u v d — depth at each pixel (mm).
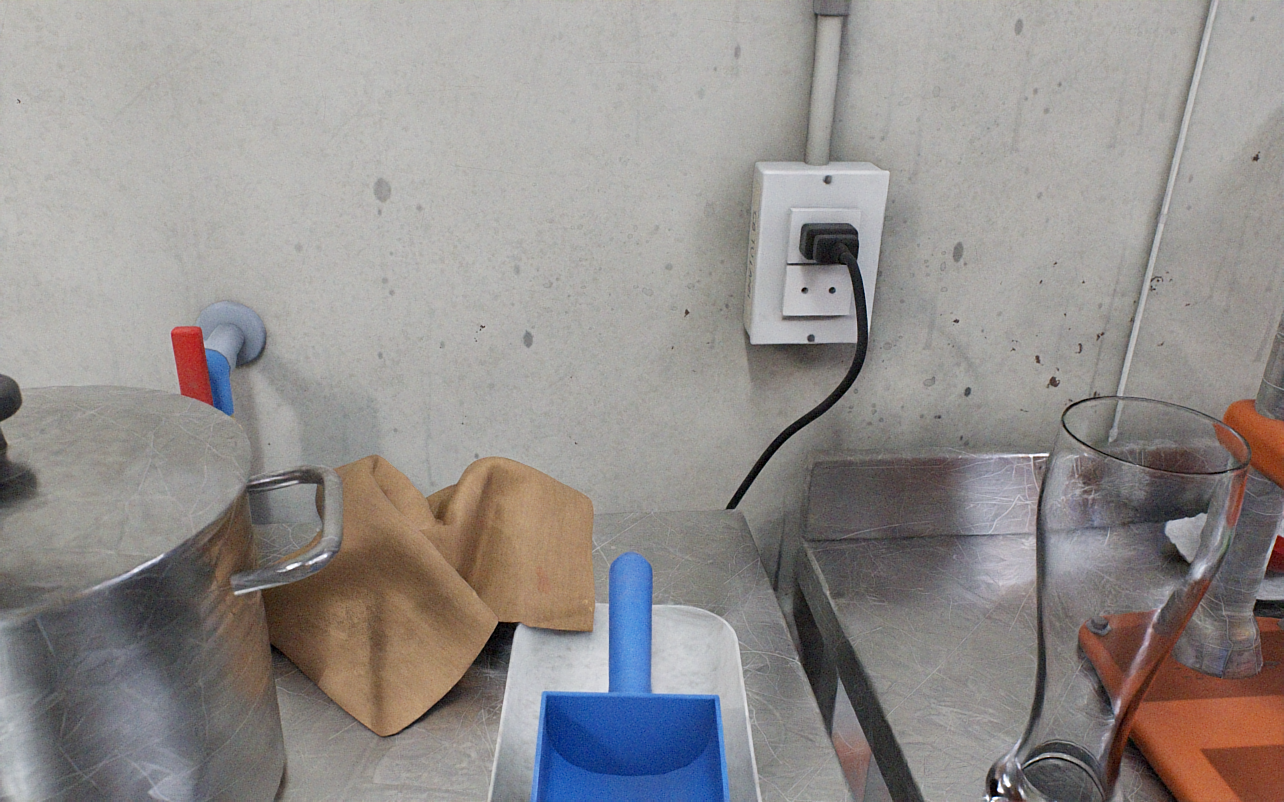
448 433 787
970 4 694
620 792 490
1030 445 812
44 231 697
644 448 809
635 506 830
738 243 747
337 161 696
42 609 349
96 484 396
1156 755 596
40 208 690
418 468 797
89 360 737
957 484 803
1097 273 784
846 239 673
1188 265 789
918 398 814
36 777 375
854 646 699
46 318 721
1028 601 748
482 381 772
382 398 770
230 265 718
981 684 667
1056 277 782
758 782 480
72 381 742
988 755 610
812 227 686
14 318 719
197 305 728
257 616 458
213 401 678
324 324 742
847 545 809
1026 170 745
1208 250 785
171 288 721
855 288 637
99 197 691
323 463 788
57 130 671
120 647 378
